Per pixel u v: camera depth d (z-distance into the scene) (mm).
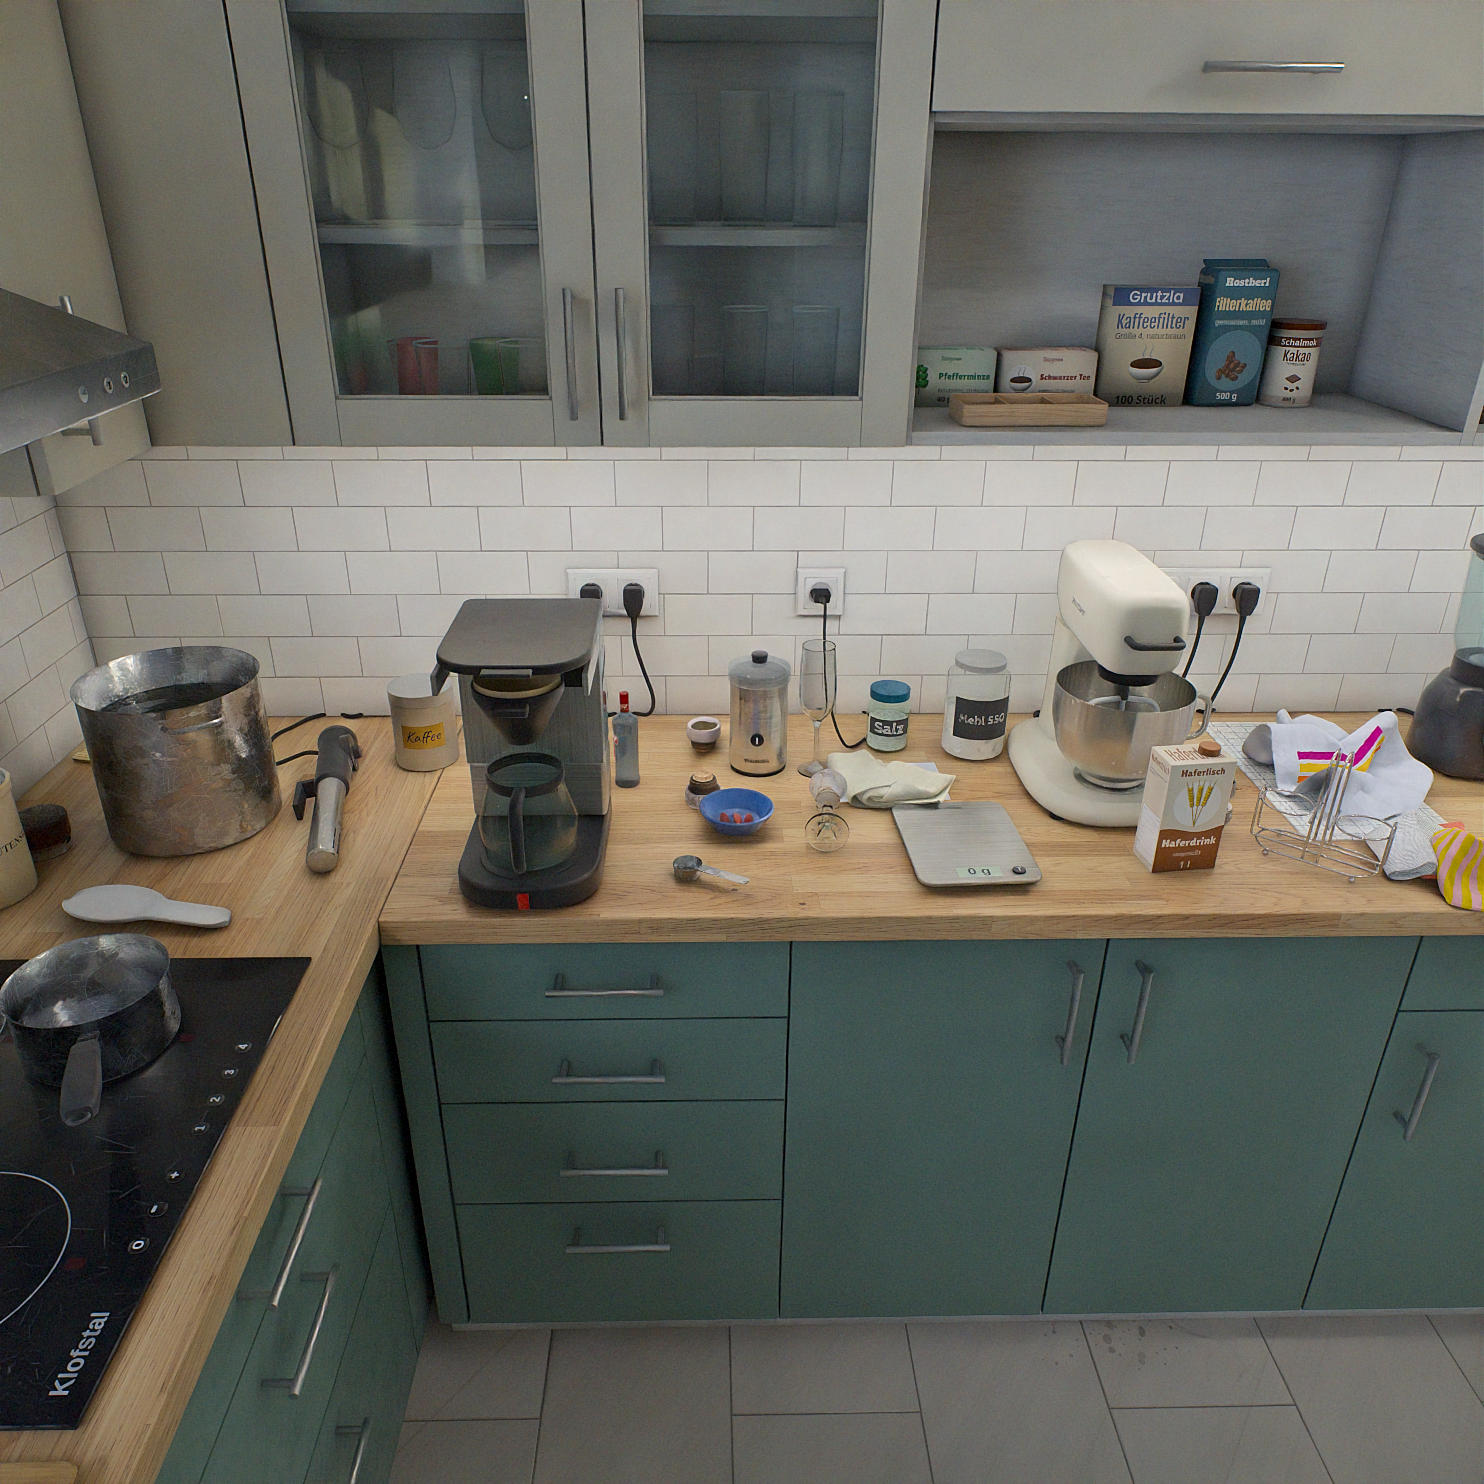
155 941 1298
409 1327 1765
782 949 1562
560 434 1509
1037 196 1702
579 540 1915
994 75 1341
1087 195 1703
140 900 1518
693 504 1893
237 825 1645
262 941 1447
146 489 1862
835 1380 1899
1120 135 1669
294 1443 1274
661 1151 1718
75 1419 885
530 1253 1806
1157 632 1599
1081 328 1785
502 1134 1697
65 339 1081
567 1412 1847
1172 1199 1786
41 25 1252
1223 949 1579
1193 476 1891
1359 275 1760
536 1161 1722
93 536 1894
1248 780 1848
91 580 1926
